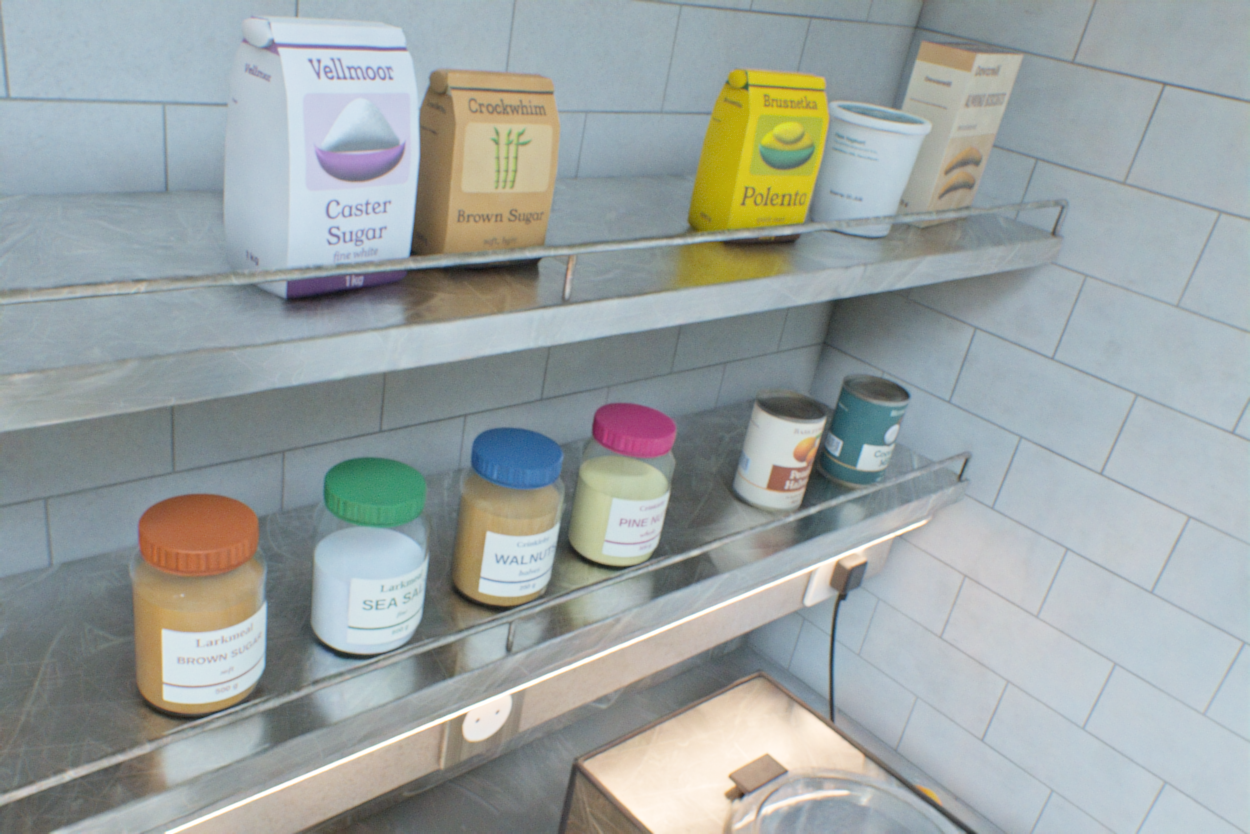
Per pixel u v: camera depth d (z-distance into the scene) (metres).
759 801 1.022
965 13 1.243
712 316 0.834
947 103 1.044
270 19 0.599
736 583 1.052
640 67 1.043
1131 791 1.282
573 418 1.214
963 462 1.357
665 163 1.124
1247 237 1.078
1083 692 1.301
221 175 0.824
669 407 1.321
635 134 1.078
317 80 0.606
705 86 1.111
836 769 1.101
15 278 0.611
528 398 1.152
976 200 1.277
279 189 0.619
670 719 1.126
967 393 1.334
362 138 0.635
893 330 1.394
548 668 0.914
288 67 0.595
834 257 0.942
